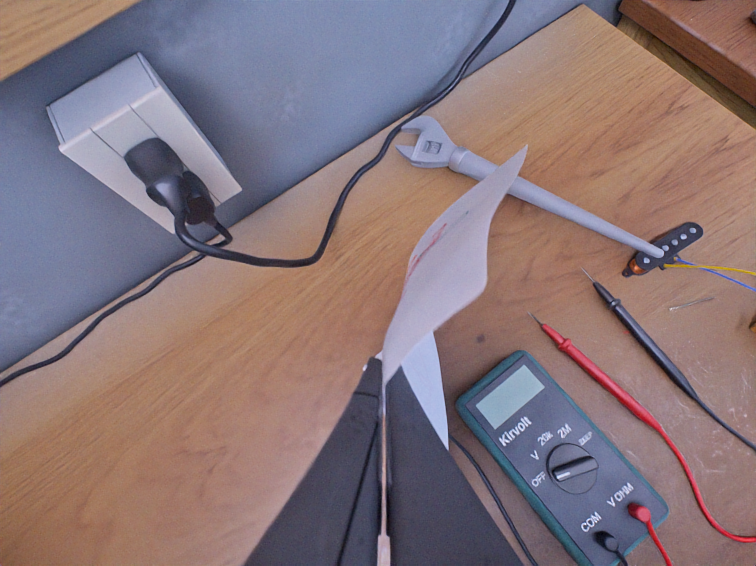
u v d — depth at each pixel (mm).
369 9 332
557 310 371
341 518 85
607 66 452
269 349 396
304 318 402
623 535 280
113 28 243
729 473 313
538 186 415
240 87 323
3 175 275
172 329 418
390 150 454
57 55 238
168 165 262
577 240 390
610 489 290
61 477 383
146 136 261
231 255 266
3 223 302
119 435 388
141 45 259
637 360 348
